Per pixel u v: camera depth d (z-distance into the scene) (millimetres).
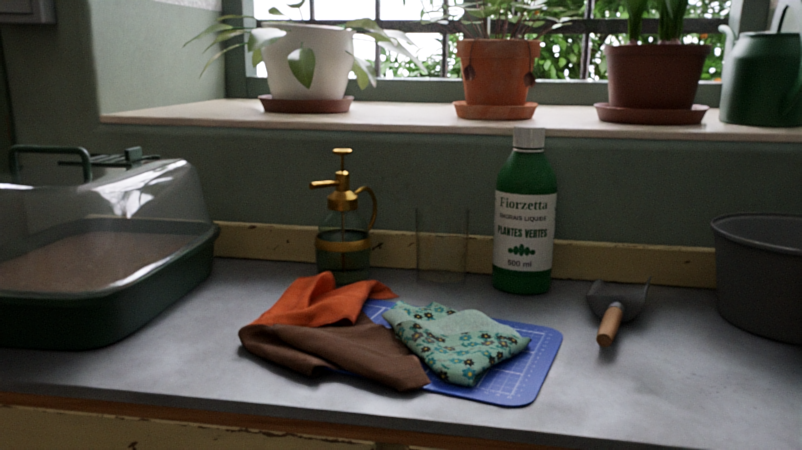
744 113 901
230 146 944
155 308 729
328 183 815
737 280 708
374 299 789
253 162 943
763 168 830
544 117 1014
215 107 1136
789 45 865
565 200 881
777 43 870
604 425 530
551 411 549
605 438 512
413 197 915
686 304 793
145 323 712
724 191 844
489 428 527
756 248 676
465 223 911
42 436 604
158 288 729
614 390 586
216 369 616
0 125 985
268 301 787
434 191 908
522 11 923
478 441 532
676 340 691
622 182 863
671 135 840
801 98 876
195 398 567
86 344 649
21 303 630
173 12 1158
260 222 963
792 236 799
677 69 885
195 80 1245
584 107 1227
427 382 577
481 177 893
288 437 561
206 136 947
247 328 651
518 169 786
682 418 542
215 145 947
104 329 651
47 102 976
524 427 525
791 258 656
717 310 776
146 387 583
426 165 902
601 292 796
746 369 630
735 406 563
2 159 998
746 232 803
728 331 716
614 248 854
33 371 611
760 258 677
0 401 604
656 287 850
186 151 957
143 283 683
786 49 864
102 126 975
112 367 619
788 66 862
